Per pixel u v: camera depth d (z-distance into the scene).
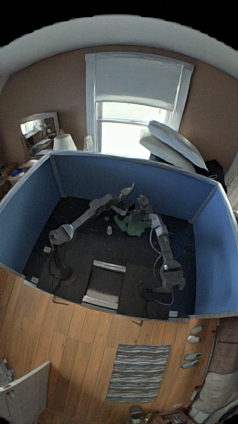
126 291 0.903
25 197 0.854
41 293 1.497
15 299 1.389
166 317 0.802
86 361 1.084
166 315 0.810
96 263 1.016
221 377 0.479
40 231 1.160
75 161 1.033
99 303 0.853
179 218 1.341
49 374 0.887
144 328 1.354
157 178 1.022
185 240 1.202
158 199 1.208
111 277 0.997
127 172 1.042
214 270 0.784
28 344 1.085
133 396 0.779
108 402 0.709
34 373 0.615
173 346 1.205
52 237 0.628
